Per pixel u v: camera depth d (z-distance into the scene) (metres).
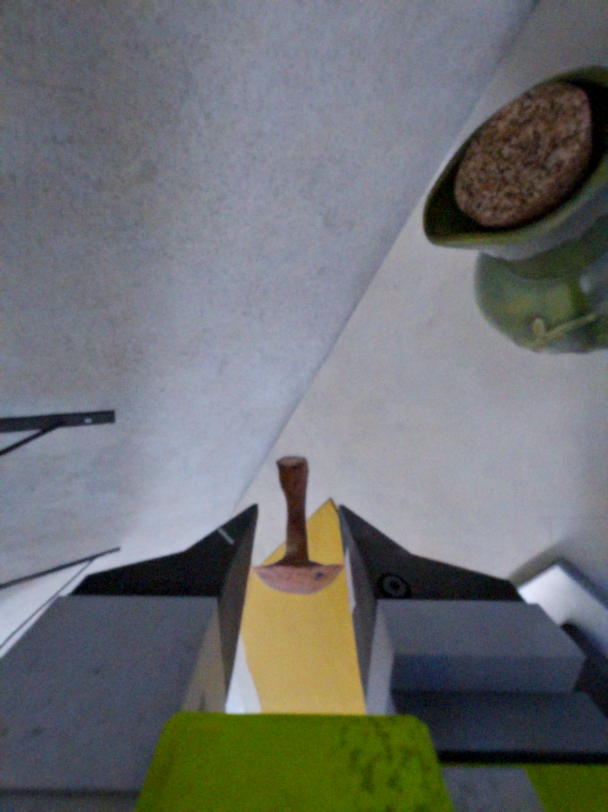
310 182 0.246
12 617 0.683
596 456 0.196
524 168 0.082
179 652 0.052
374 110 0.226
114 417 0.341
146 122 0.176
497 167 0.087
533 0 0.219
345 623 0.420
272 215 0.252
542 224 0.085
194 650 0.052
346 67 0.199
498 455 0.244
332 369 0.409
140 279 0.243
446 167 0.100
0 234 0.185
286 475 0.121
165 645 0.053
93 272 0.224
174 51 0.161
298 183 0.242
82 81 0.155
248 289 0.297
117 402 0.332
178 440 0.443
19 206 0.179
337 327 0.410
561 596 0.204
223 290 0.285
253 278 0.290
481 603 0.062
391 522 0.343
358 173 0.258
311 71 0.193
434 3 0.195
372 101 0.221
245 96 0.187
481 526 0.260
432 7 0.196
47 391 0.282
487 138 0.089
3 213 0.178
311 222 0.273
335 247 0.306
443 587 0.069
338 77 0.201
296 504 0.117
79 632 0.055
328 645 0.459
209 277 0.269
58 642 0.053
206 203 0.223
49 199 0.183
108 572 0.072
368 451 0.364
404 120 0.242
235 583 0.081
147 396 0.346
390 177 0.275
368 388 0.357
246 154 0.211
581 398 0.200
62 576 0.634
